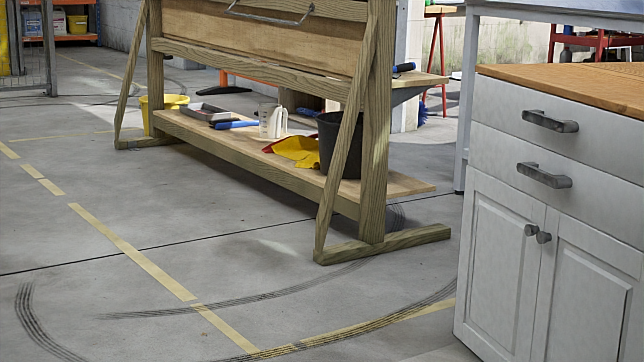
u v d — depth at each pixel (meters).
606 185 1.718
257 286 2.716
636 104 1.661
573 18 3.147
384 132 2.911
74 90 6.240
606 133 1.708
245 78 5.980
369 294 2.678
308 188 3.293
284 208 3.542
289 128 5.128
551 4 3.312
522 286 2.052
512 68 2.140
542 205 1.939
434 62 7.369
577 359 1.846
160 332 2.373
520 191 2.026
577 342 1.842
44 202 3.530
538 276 1.974
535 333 1.998
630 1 3.724
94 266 2.845
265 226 3.305
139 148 4.516
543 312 1.961
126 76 4.415
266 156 3.591
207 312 2.511
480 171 2.202
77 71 7.170
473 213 2.259
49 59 5.889
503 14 3.437
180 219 3.361
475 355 2.289
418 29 4.980
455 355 2.286
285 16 3.393
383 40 2.812
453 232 3.298
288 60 3.417
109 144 4.587
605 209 1.726
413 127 5.144
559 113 1.856
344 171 3.254
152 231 3.210
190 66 7.420
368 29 2.817
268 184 3.896
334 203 2.876
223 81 6.263
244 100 6.029
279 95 5.442
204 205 3.552
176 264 2.884
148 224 3.289
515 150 2.036
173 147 4.560
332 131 3.218
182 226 3.277
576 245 1.824
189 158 4.333
